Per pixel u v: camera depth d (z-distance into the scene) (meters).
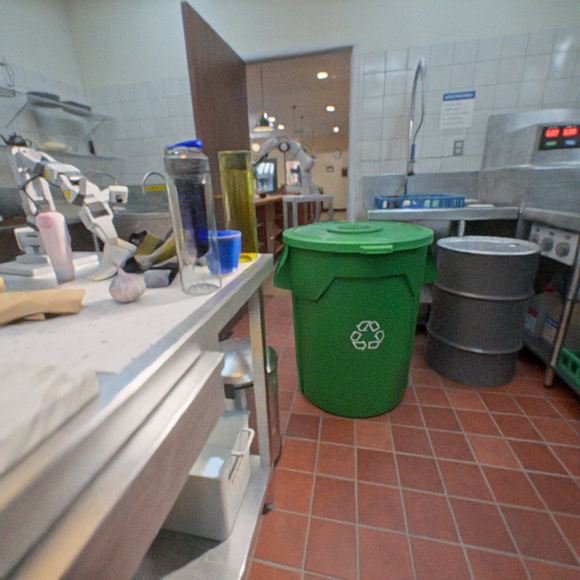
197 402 0.353
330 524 0.997
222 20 2.397
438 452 1.246
